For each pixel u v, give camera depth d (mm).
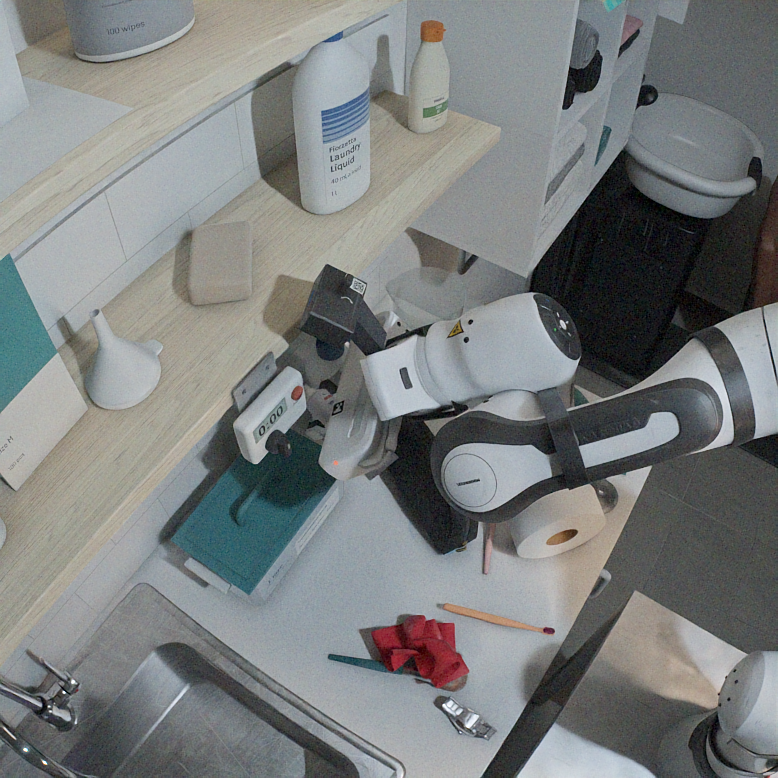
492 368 624
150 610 956
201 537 944
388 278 1368
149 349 656
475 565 1026
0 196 321
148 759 950
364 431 690
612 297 2205
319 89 663
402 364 658
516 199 1100
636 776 794
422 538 1053
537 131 981
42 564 518
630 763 807
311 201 784
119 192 649
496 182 1099
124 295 717
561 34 839
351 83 683
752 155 1773
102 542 554
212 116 715
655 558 1969
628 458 514
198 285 683
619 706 863
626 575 1936
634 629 938
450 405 680
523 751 1483
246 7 476
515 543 979
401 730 863
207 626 949
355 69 679
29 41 463
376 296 1341
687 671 891
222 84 412
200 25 455
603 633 1072
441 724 869
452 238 1249
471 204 1165
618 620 948
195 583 992
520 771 809
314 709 876
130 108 373
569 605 983
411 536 1055
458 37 934
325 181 759
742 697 536
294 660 924
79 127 362
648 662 904
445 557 1034
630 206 1921
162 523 1012
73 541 534
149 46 421
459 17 907
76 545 532
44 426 569
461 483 567
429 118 901
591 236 2086
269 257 754
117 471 580
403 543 1048
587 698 874
